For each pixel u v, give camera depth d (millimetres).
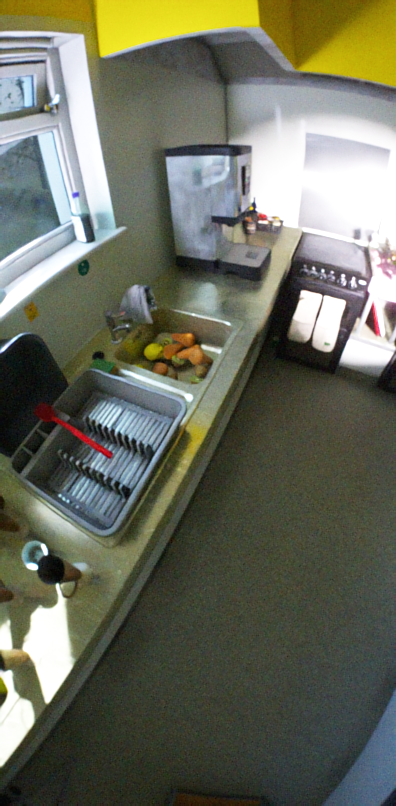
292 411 1904
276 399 1984
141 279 1367
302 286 1684
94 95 657
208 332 1242
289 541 1328
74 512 590
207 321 1203
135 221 1165
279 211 1922
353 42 556
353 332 1816
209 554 1324
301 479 1567
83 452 803
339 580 1134
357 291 1535
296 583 1165
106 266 1105
